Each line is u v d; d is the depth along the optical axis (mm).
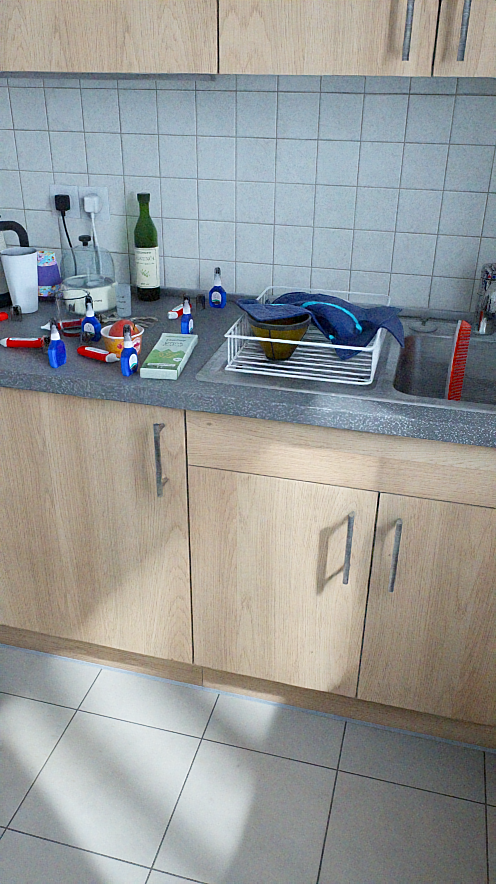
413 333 1691
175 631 1736
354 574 1522
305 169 1732
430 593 1494
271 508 1502
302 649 1656
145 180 1845
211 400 1378
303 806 1602
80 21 1407
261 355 1566
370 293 1688
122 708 1841
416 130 1632
